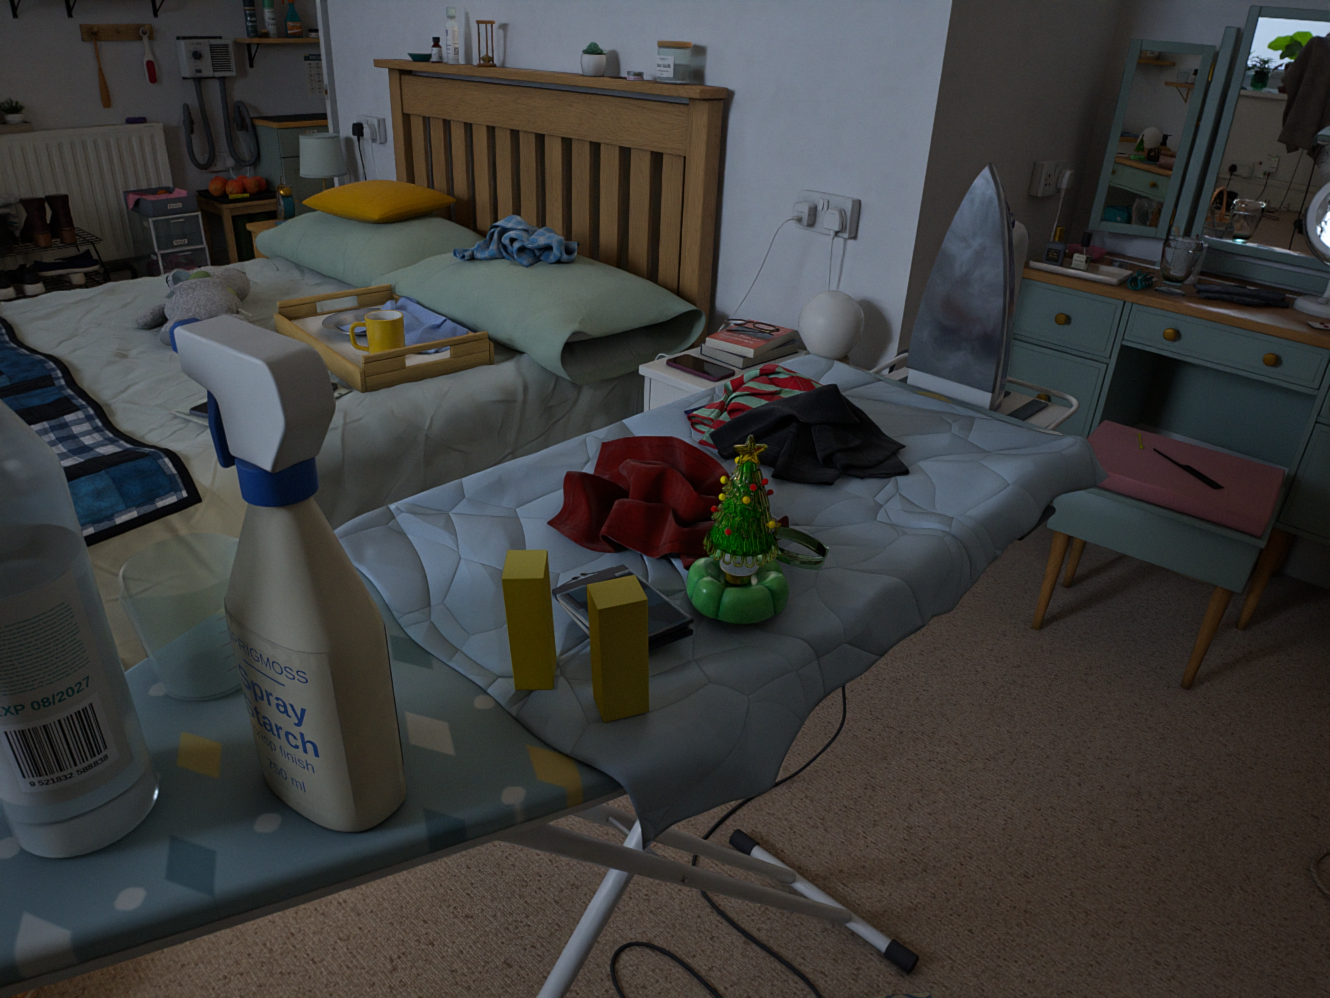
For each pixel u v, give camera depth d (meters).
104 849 0.459
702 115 2.128
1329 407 1.917
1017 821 1.645
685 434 0.962
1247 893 1.509
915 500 0.849
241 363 0.375
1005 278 1.022
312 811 0.476
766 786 0.584
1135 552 1.946
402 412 1.815
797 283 2.193
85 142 3.905
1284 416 2.350
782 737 0.603
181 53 4.085
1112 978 1.363
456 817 0.494
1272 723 1.907
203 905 0.439
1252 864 1.565
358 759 0.455
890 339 2.066
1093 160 2.497
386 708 0.461
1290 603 2.337
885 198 1.960
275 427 0.378
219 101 4.345
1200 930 1.442
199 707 0.559
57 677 0.409
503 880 1.489
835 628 0.658
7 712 0.403
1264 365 1.979
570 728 0.557
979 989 1.343
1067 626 2.208
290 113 4.619
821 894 1.459
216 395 0.396
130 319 2.246
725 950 1.391
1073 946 1.413
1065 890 1.510
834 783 1.716
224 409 0.396
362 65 3.169
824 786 1.709
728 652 0.624
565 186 2.582
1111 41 2.355
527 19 2.534
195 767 0.514
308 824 0.482
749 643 0.635
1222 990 1.344
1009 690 1.981
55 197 3.580
